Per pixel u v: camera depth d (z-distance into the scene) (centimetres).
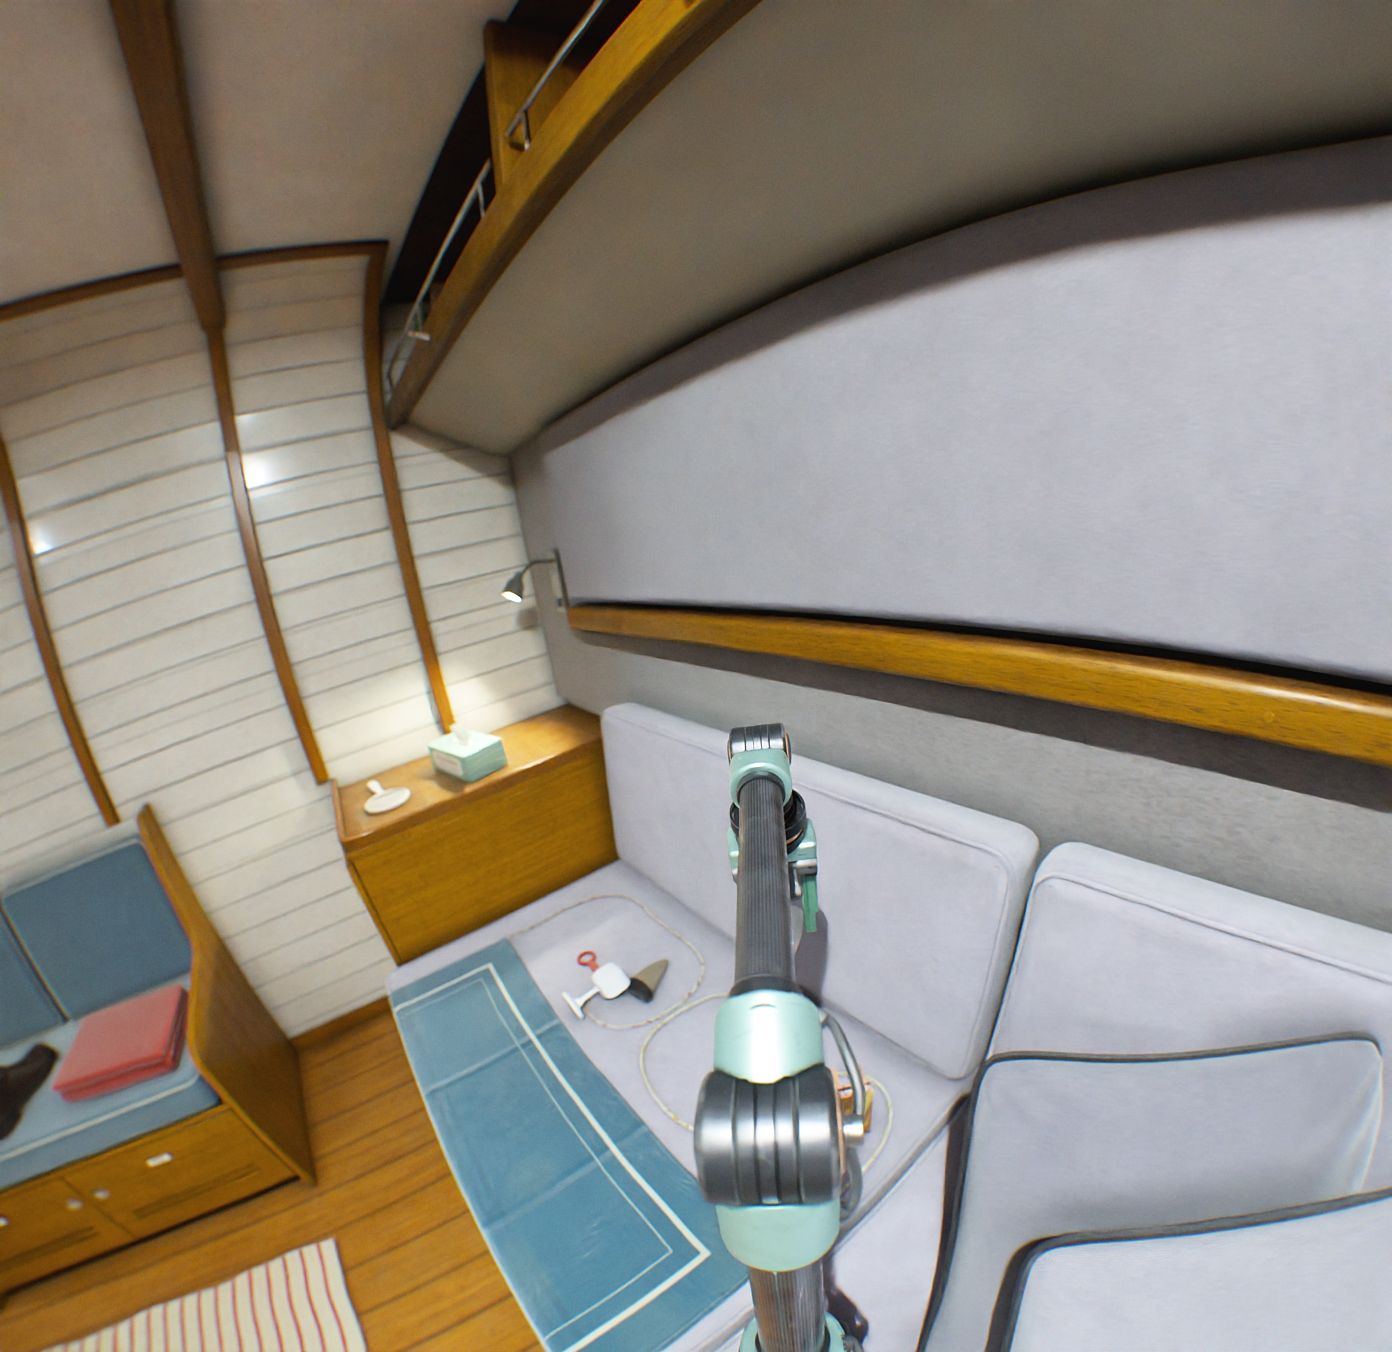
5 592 70.5
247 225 63.3
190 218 49.3
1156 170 26.4
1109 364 36.3
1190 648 39.6
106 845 93.5
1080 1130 32.9
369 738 139.2
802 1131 18.6
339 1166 96.2
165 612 99.7
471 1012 94.3
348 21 31.8
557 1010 93.9
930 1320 34.5
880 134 33.7
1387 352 18.5
